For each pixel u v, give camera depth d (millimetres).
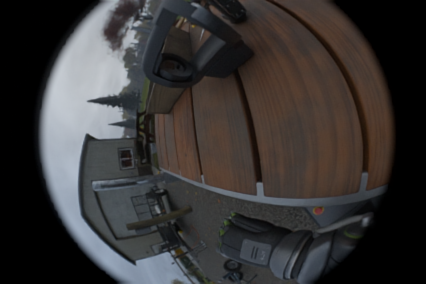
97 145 3300
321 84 61
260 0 70
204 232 1290
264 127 115
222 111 164
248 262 59
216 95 173
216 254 1091
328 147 61
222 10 86
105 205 2760
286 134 96
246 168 134
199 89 212
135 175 4680
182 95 277
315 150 72
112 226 2439
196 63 139
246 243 79
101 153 3424
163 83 113
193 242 1848
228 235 103
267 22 83
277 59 91
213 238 1107
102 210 2457
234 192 151
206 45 115
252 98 124
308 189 73
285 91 92
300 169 83
